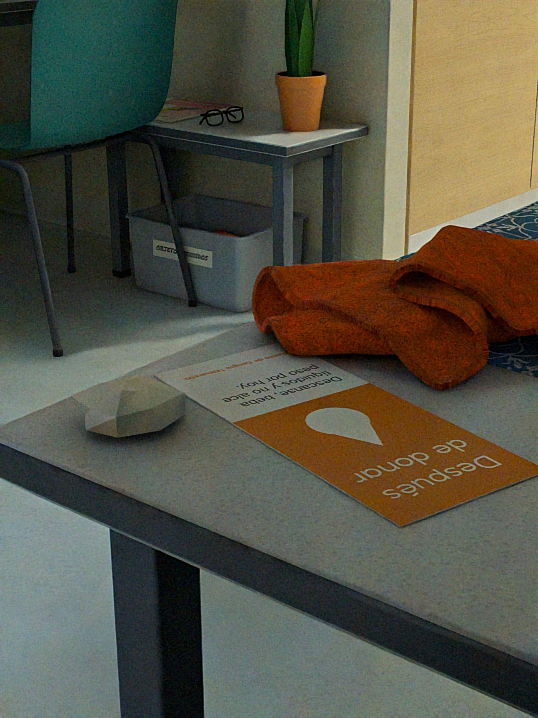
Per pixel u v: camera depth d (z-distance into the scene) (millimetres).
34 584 1858
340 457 590
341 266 788
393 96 2946
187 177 3447
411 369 681
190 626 670
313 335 709
